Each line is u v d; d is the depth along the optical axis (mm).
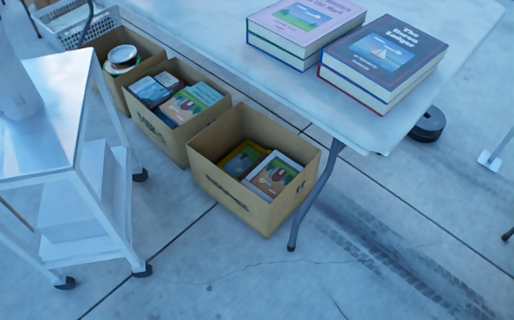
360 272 1171
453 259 1193
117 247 988
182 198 1354
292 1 711
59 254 968
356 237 1254
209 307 1099
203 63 1885
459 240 1248
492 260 1186
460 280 1143
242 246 1233
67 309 1078
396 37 632
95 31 1963
